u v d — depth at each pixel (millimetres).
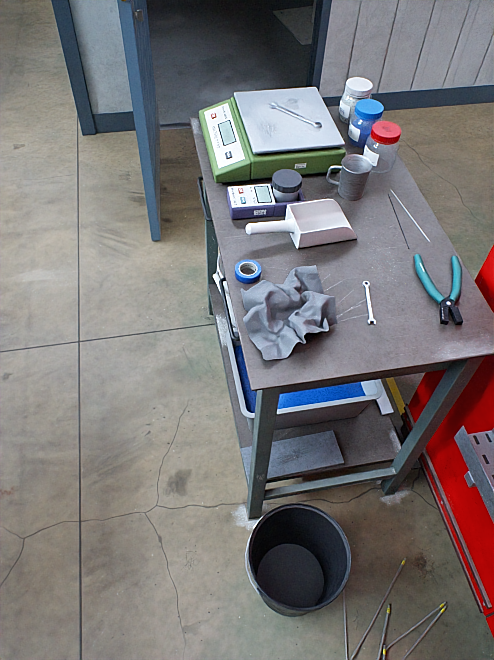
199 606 1570
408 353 1094
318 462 1623
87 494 1760
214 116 1496
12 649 1490
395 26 2835
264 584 1608
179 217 2588
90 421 1919
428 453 1709
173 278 2348
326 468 1628
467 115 3217
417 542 1700
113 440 1878
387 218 1343
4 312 2205
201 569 1631
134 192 2690
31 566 1622
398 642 1530
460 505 1548
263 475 1452
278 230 1247
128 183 2732
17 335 2137
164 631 1529
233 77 3392
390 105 3195
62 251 2426
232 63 3499
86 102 2826
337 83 3039
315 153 1373
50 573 1611
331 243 1282
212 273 2026
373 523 1732
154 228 2414
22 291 2276
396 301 1178
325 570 1608
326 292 1187
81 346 2114
